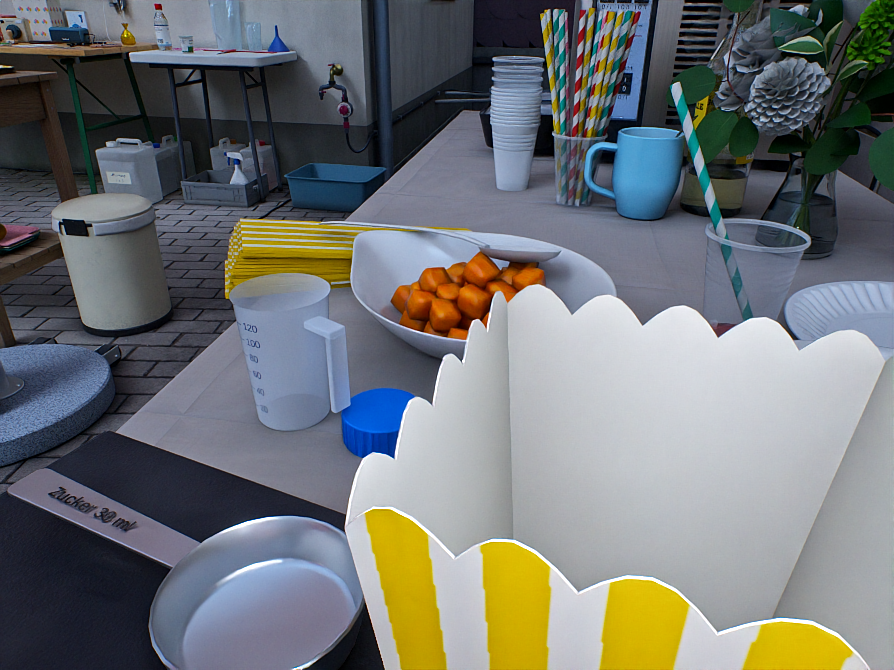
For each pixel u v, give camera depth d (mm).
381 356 484
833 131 607
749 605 153
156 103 3822
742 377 137
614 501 157
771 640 69
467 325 459
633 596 73
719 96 677
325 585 198
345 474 362
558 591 77
